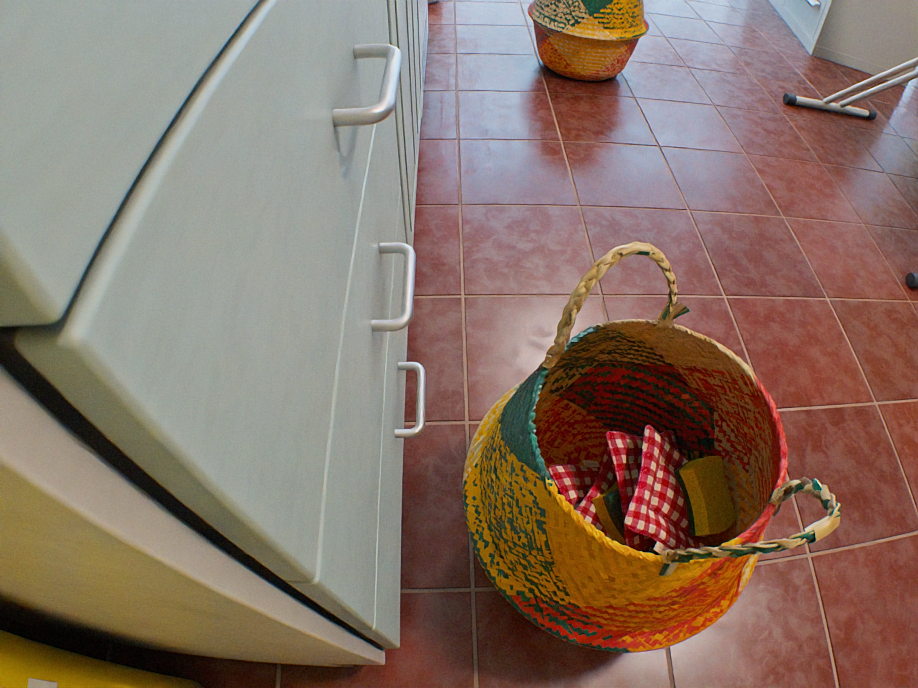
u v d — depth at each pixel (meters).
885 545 0.706
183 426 0.117
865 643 0.620
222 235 0.141
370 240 0.427
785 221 1.148
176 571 0.142
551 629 0.500
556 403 0.723
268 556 0.190
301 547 0.211
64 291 0.075
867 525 0.728
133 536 0.119
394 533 0.555
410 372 0.881
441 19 1.739
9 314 0.070
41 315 0.071
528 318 0.951
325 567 0.249
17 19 0.054
